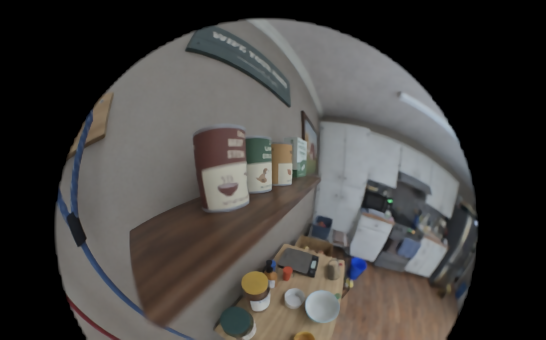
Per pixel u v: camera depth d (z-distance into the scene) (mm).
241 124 267
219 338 430
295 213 994
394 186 1082
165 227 123
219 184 133
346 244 1143
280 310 445
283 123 457
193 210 167
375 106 501
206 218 139
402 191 1163
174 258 78
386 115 531
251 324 389
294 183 331
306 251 775
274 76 236
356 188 1391
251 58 110
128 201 109
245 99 229
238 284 486
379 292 1103
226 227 119
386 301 934
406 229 972
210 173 125
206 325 338
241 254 104
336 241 1205
